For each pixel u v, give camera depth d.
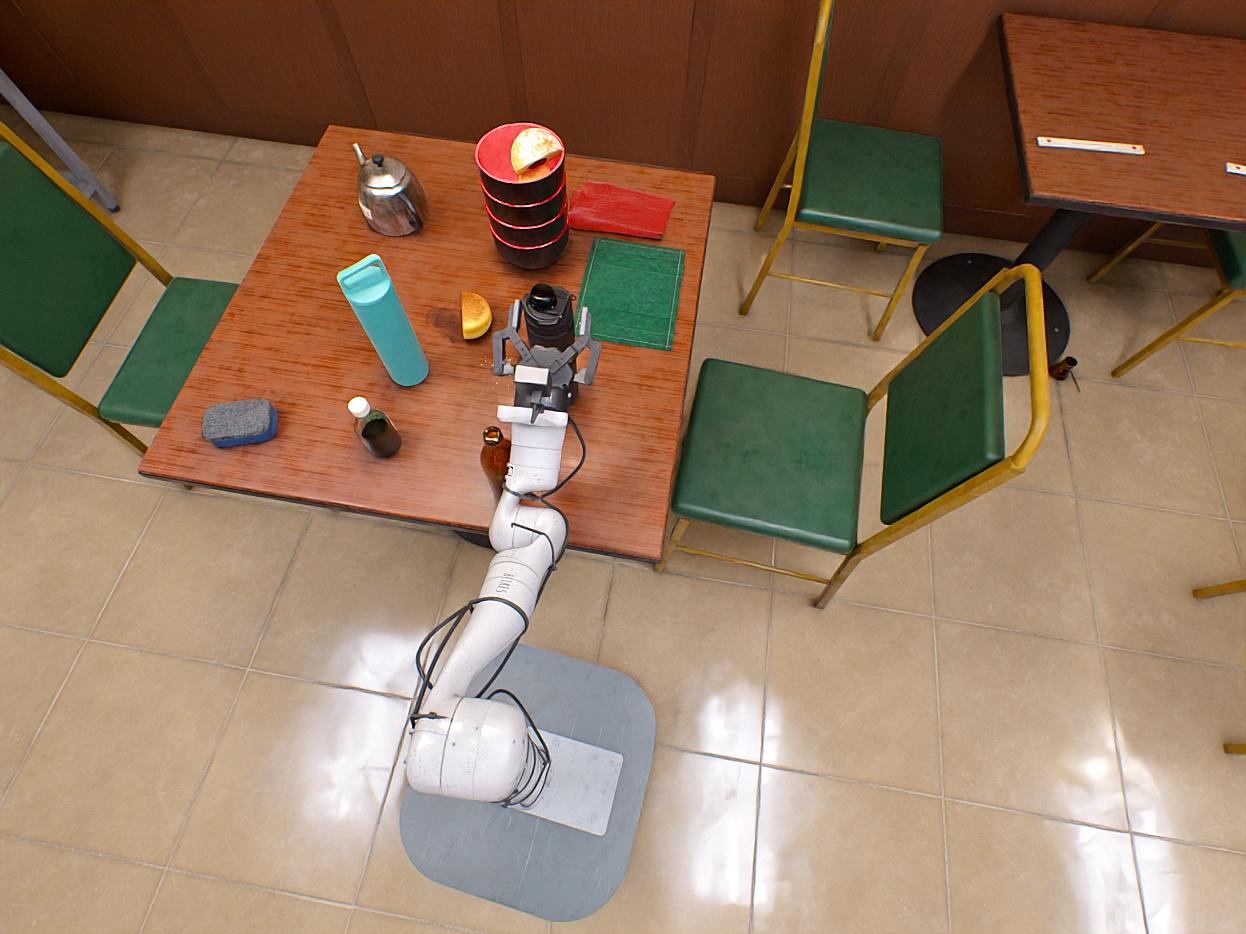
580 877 1.168
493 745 0.571
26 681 1.579
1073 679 1.629
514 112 2.165
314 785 1.490
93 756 1.508
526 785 0.736
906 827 1.475
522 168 1.021
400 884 1.408
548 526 0.820
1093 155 1.409
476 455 1.054
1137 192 1.360
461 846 1.186
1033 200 1.370
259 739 1.531
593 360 0.831
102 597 1.674
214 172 2.378
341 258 1.237
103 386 1.959
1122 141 1.432
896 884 1.426
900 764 1.534
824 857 1.446
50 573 1.699
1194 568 1.766
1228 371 2.064
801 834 1.465
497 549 0.841
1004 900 1.416
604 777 1.233
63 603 1.665
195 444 1.053
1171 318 2.156
